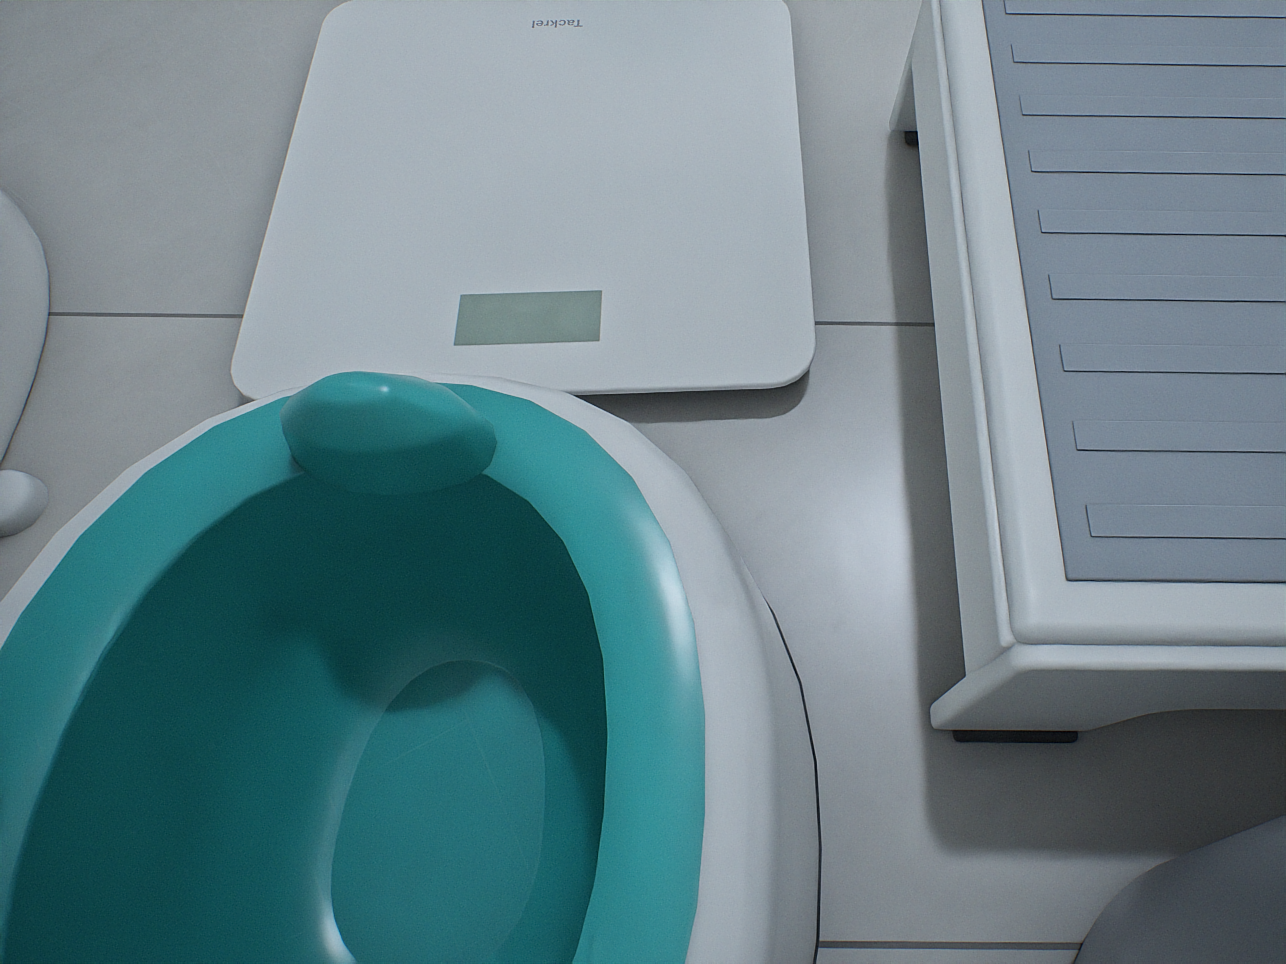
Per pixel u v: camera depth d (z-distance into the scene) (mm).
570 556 315
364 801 382
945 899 397
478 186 548
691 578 309
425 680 405
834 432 502
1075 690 346
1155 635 318
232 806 356
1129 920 336
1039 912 395
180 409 504
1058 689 345
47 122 601
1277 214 400
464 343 496
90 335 526
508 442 325
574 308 508
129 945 304
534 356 493
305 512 342
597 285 515
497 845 374
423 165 555
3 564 462
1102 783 420
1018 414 356
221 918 342
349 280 515
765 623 335
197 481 317
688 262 524
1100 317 375
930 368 522
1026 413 356
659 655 292
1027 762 424
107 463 489
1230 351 367
